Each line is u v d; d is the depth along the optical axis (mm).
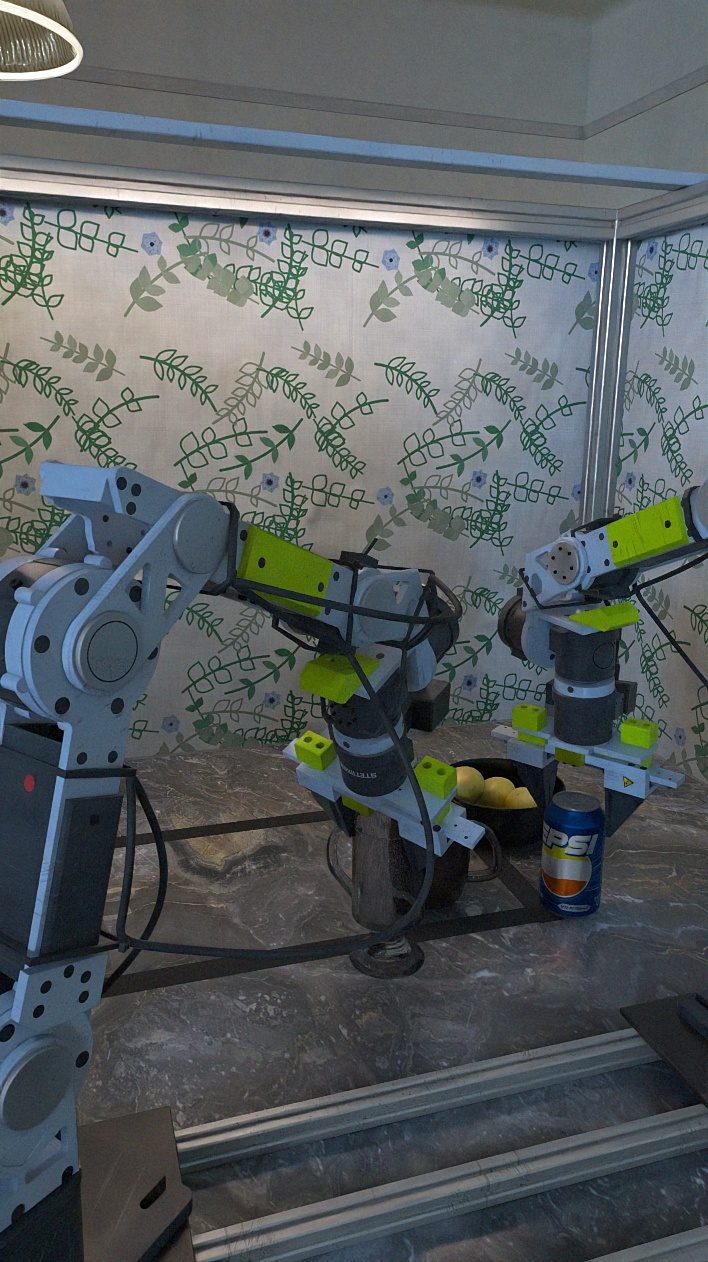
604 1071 743
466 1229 606
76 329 1198
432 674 753
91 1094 715
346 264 1285
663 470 1343
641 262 1365
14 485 1219
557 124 3680
